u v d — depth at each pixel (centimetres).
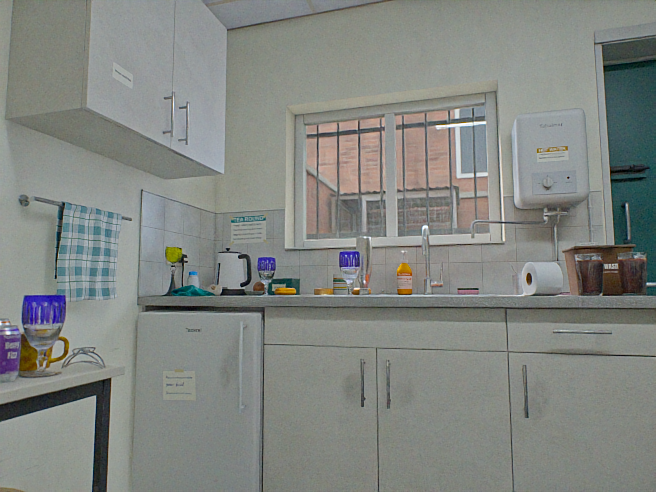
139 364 189.6
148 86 159.9
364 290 200.5
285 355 178.2
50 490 153.1
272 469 175.5
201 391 180.4
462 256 218.8
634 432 143.3
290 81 254.2
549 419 150.3
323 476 169.7
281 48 257.7
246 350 176.5
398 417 164.0
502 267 213.3
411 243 240.0
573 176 189.7
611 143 223.6
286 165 251.2
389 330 167.7
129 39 151.4
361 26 245.2
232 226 255.1
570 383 149.5
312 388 173.9
